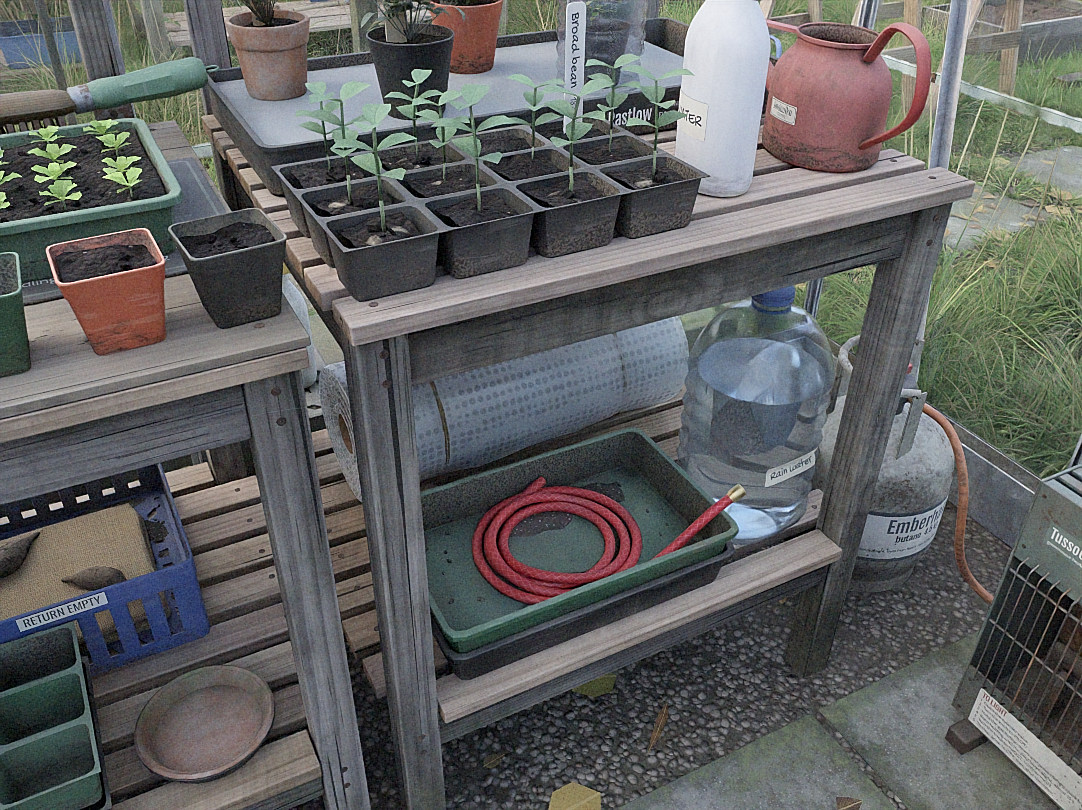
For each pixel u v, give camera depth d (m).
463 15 0.947
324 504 1.291
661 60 1.194
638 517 1.216
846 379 1.882
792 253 0.931
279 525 0.793
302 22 1.010
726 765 1.264
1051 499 1.078
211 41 1.101
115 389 0.654
